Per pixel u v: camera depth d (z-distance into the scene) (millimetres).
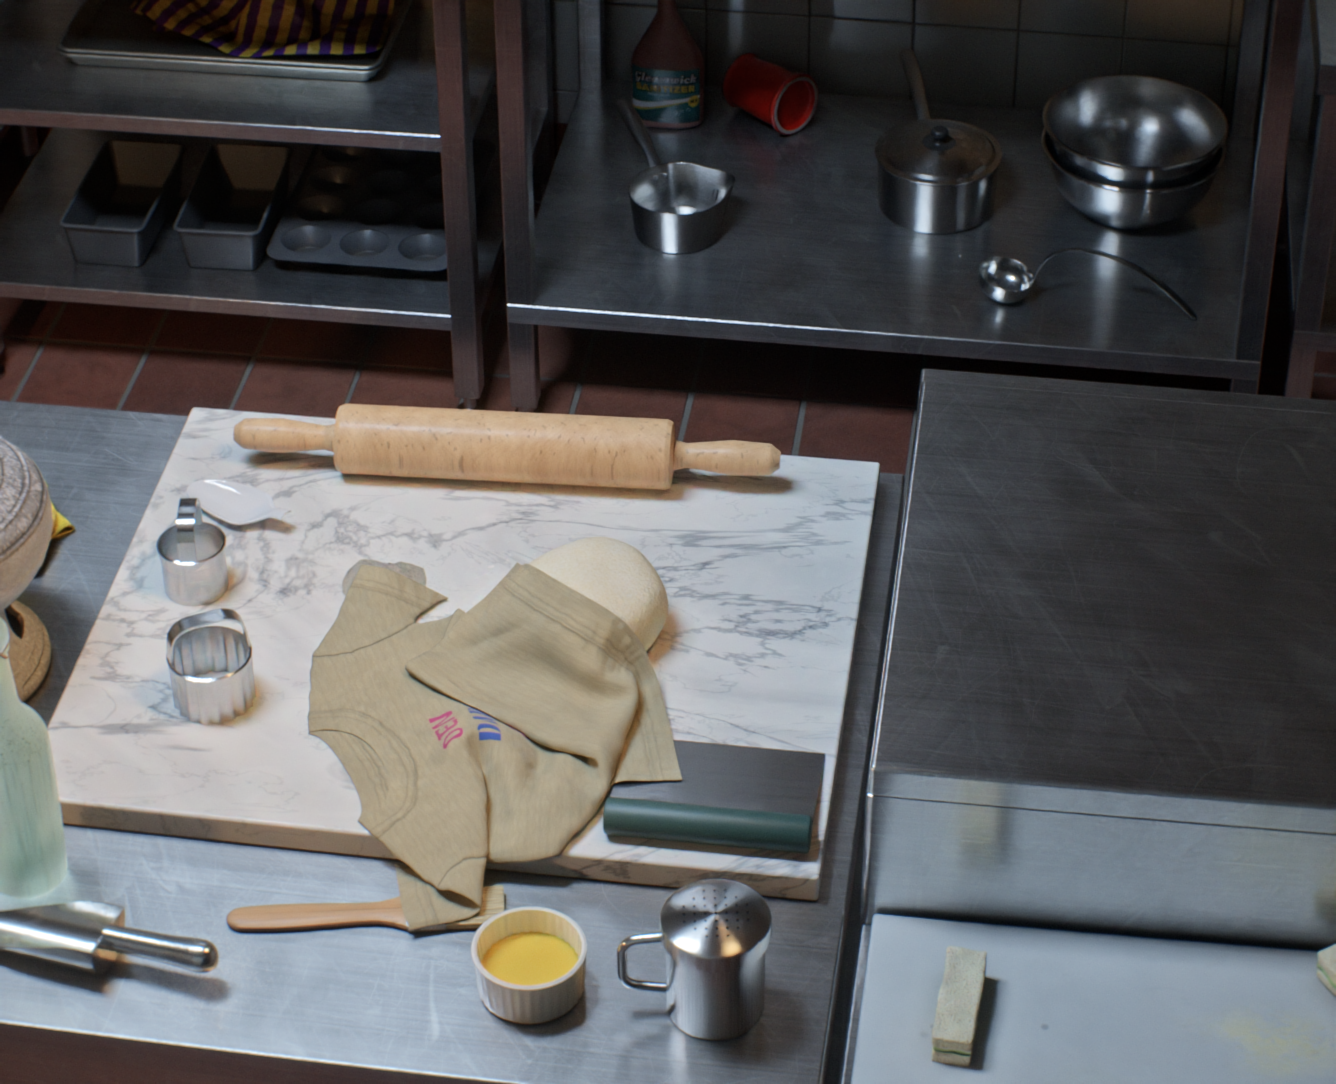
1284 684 2163
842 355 4313
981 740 2117
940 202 4162
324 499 2517
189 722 2291
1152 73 4455
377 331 4367
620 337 4351
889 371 4281
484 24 4173
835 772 2256
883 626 2423
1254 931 2143
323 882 2187
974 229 4208
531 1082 2031
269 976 2111
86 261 4197
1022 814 2107
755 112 4405
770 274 4117
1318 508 2331
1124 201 4112
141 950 2088
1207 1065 2052
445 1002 2091
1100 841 2112
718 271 4123
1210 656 2189
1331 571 2268
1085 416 2431
